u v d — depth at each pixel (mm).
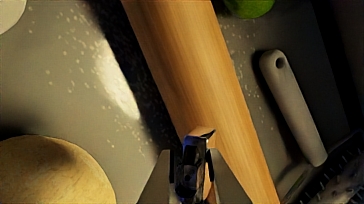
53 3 328
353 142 548
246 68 437
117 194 382
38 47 327
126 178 384
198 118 355
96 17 347
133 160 385
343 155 541
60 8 331
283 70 435
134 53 369
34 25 323
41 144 314
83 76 349
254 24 434
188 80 342
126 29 362
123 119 373
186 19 326
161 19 322
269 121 465
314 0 499
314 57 486
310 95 493
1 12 243
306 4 467
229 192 215
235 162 375
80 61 346
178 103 353
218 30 349
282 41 457
